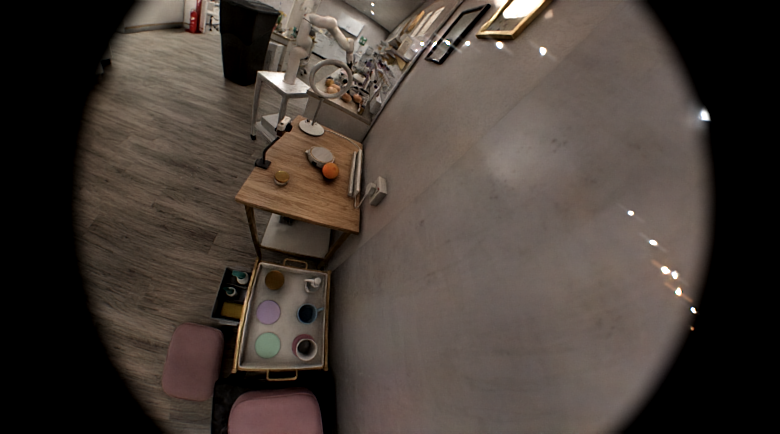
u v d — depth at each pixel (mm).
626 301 67
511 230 204
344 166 883
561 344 102
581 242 123
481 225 249
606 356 62
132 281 301
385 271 442
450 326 229
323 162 739
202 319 494
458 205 303
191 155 853
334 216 653
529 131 209
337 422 365
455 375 182
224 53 1232
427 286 303
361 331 445
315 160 720
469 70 386
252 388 304
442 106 457
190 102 999
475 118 330
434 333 247
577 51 136
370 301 458
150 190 540
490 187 253
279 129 559
